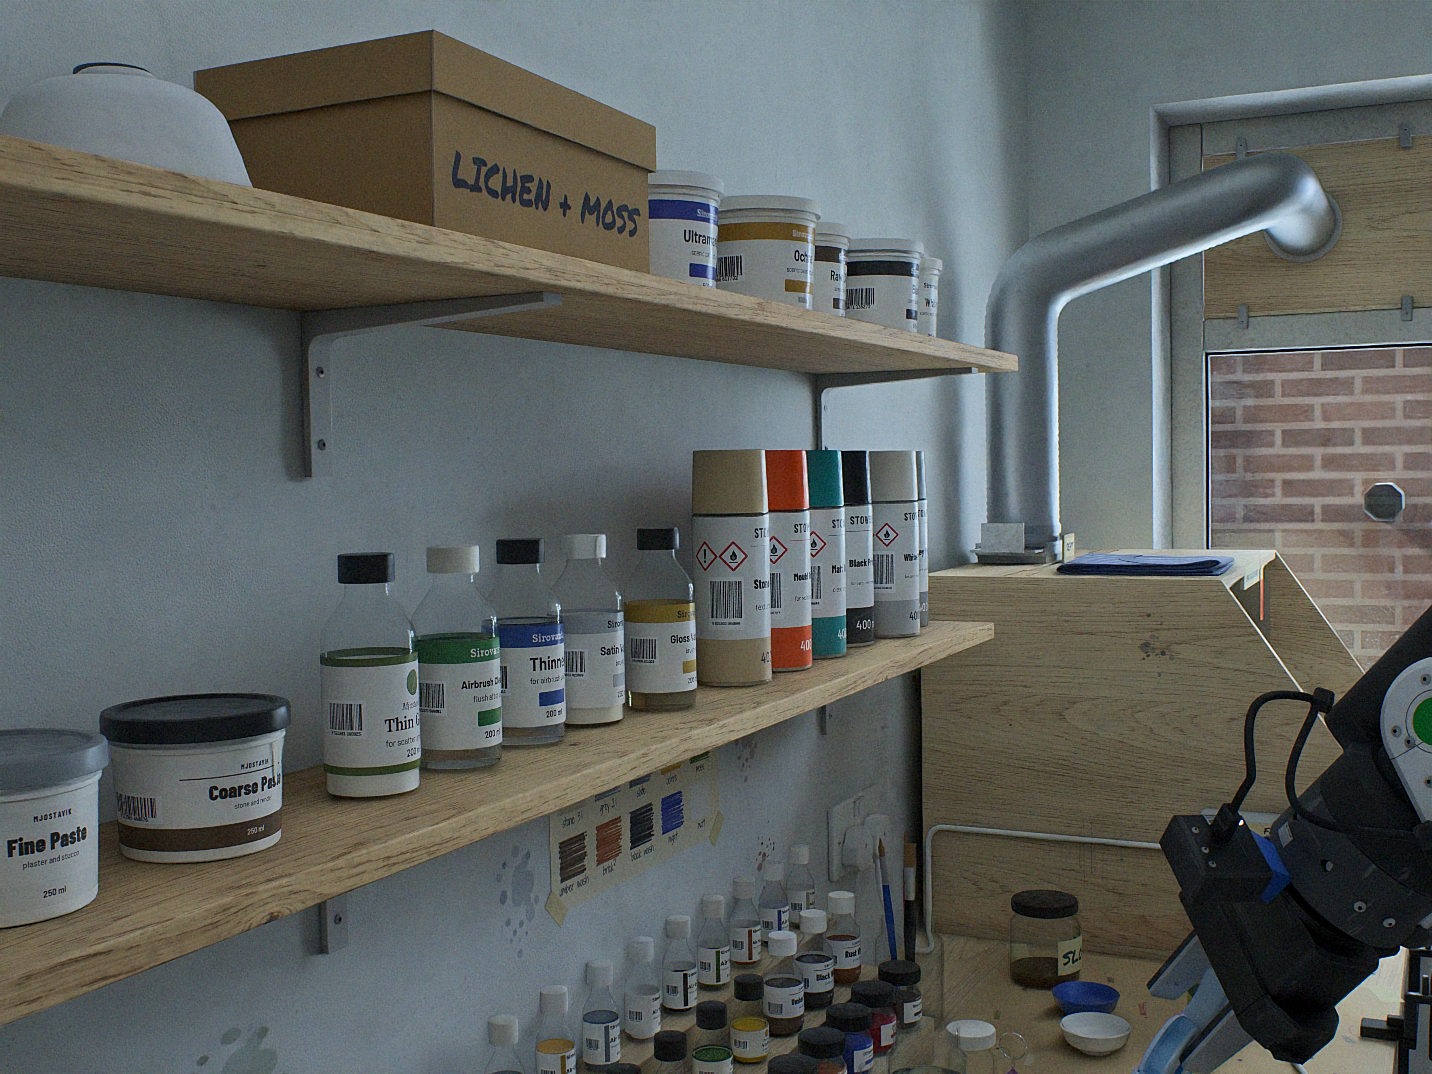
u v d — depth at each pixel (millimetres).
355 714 826
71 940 586
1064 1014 1624
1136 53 2399
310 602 936
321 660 839
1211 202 2053
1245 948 812
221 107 804
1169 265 2558
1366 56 2248
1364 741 783
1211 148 2517
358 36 973
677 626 1118
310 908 937
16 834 600
